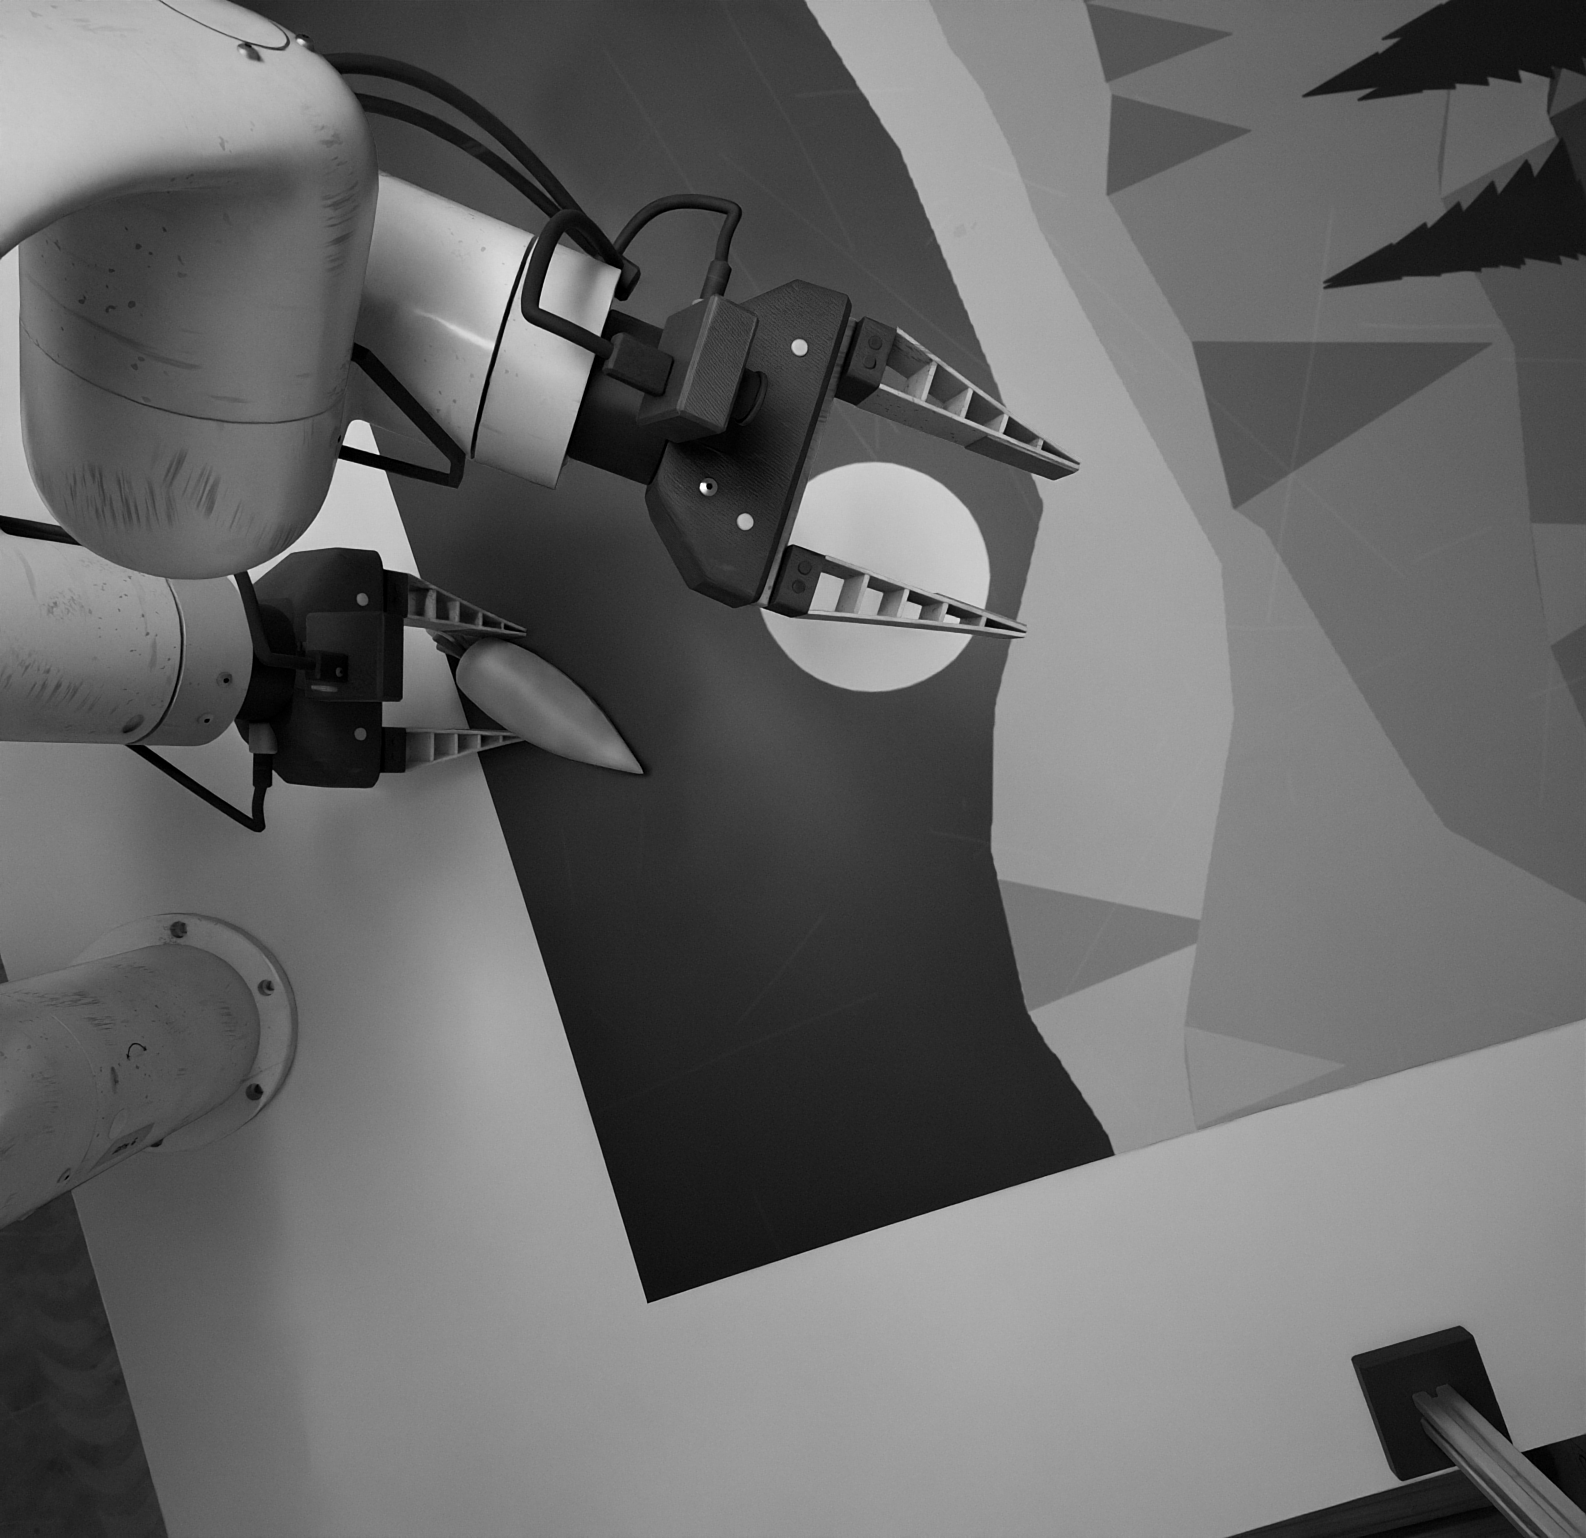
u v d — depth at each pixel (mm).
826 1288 667
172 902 673
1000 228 677
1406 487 673
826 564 436
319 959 672
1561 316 675
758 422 411
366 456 406
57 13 250
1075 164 677
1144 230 677
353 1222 669
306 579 537
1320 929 668
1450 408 674
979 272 676
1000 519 673
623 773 671
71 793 674
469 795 673
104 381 304
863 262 677
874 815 670
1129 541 673
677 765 671
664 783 671
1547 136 677
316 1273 668
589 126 679
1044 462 451
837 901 669
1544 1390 665
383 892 672
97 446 314
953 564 673
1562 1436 664
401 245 370
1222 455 674
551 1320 667
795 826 670
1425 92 678
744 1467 665
